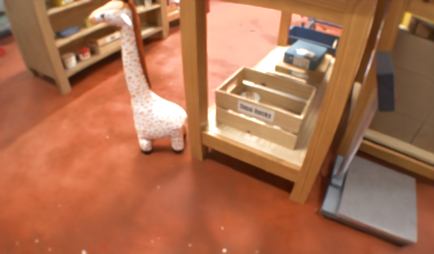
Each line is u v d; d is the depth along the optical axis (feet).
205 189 3.366
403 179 3.156
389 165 3.723
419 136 3.262
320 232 2.864
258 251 2.695
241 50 7.055
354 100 4.375
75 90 5.321
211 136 3.326
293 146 3.097
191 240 2.785
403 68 2.794
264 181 3.492
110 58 6.666
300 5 1.802
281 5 1.881
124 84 5.486
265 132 3.202
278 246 2.740
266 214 3.082
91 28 5.259
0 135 4.037
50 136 4.071
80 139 4.039
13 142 3.900
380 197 2.933
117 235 2.759
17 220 2.713
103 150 3.858
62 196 3.112
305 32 6.913
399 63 2.785
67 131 4.192
